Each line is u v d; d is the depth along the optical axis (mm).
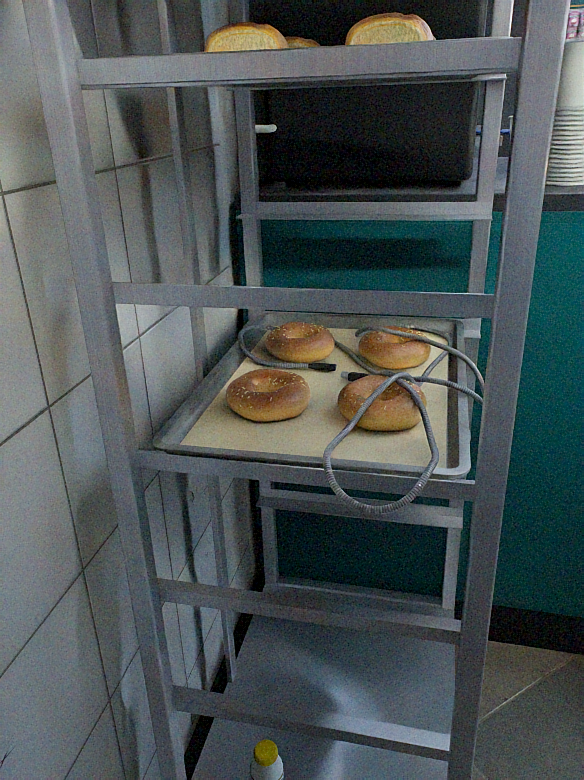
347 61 465
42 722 645
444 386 811
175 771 826
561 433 1126
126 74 503
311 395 799
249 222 1019
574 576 1240
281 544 1370
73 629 689
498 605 1309
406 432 704
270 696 1080
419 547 1293
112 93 698
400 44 453
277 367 883
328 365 861
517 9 3094
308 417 744
